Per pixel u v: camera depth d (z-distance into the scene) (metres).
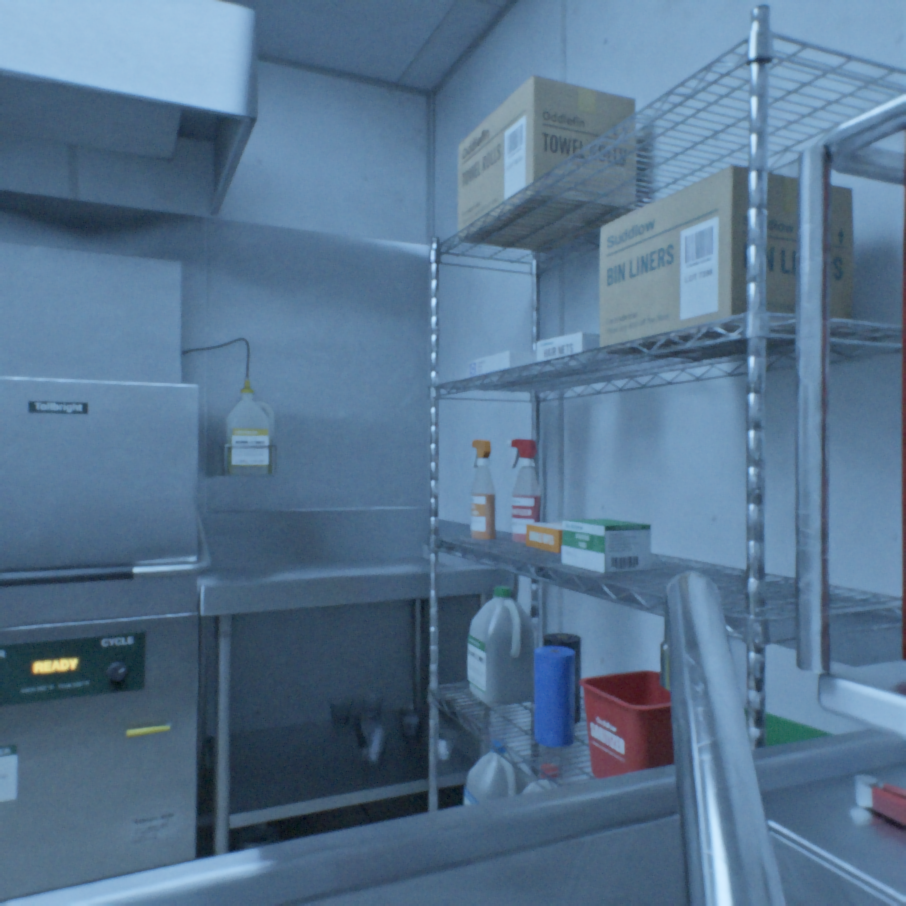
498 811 0.697
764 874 0.179
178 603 2.008
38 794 1.880
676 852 0.753
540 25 2.318
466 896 0.662
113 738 1.946
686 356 1.494
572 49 2.154
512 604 1.986
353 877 0.632
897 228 1.260
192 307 2.716
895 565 1.259
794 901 0.704
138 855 1.970
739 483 1.568
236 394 2.776
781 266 1.186
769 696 1.496
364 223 2.977
